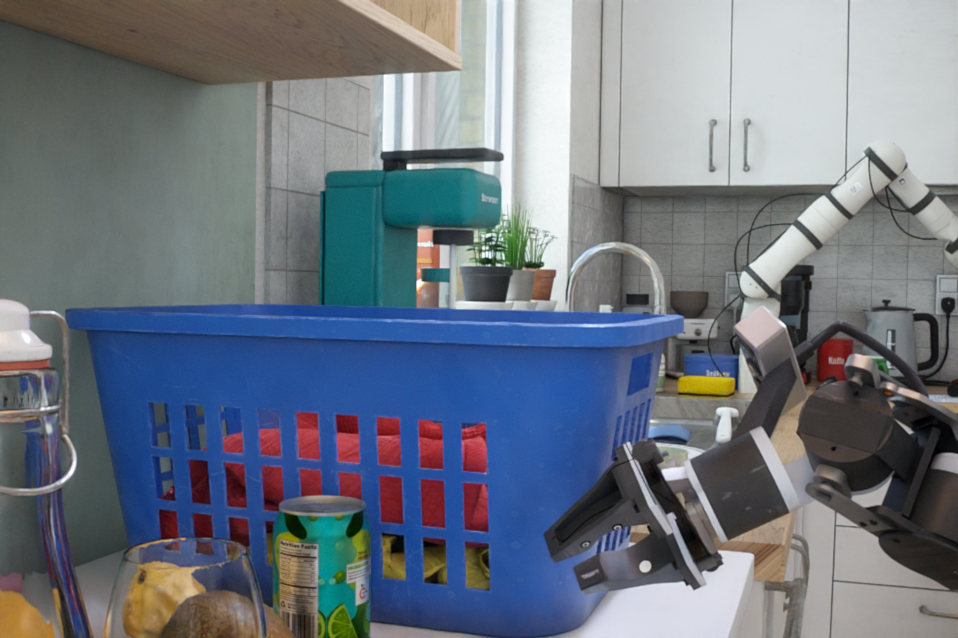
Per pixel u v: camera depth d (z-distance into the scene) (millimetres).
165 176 1091
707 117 2926
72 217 959
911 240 3085
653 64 2969
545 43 2712
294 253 1340
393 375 784
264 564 848
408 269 1358
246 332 800
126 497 889
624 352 799
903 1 2750
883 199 3107
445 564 846
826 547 2642
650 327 806
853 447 624
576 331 730
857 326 3143
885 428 621
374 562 815
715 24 2910
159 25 879
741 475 635
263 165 1278
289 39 928
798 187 2930
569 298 2334
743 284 2660
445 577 832
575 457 769
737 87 2897
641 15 2975
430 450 840
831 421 637
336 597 695
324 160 1409
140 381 858
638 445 604
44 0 798
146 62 1032
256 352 818
